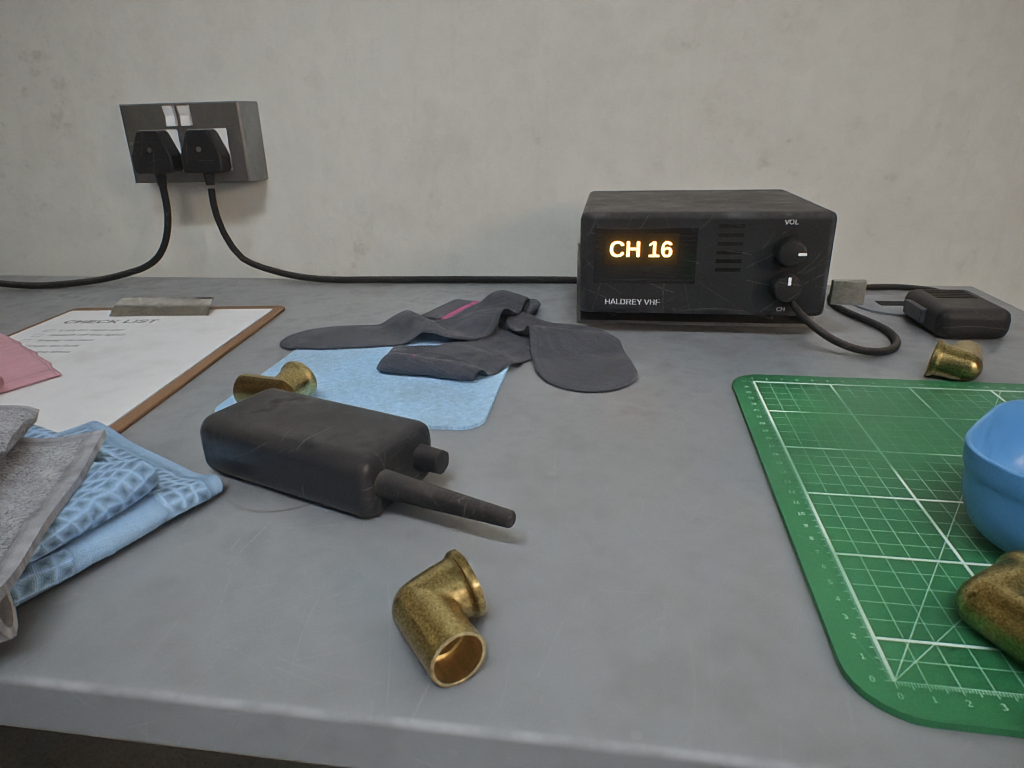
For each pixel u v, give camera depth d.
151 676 0.232
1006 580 0.231
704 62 0.695
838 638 0.237
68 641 0.249
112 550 0.293
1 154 0.849
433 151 0.768
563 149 0.746
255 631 0.252
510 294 0.612
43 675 0.234
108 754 1.077
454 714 0.214
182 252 0.861
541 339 0.535
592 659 0.235
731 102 0.704
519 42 0.714
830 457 0.362
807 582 0.268
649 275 0.554
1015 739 0.201
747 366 0.503
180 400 0.466
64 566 0.277
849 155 0.706
